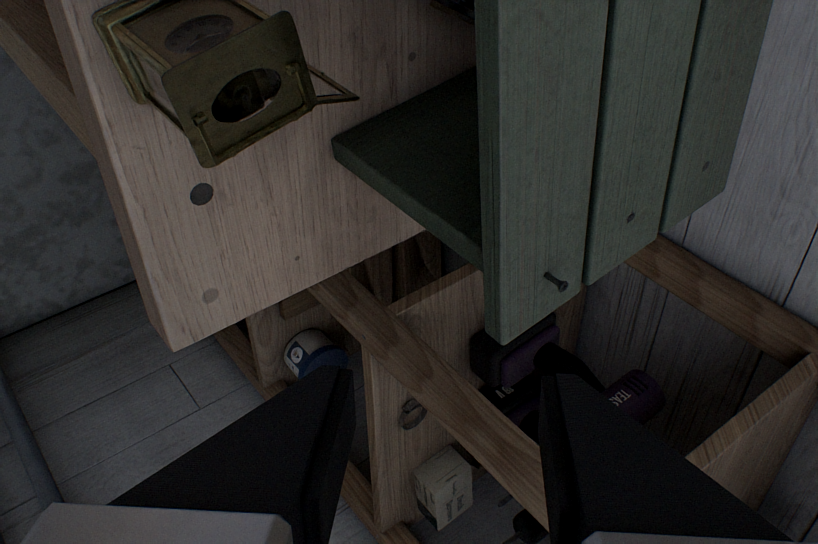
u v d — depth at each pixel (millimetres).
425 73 631
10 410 1307
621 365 1139
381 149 584
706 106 500
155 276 568
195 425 1357
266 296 652
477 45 361
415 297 876
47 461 1302
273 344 1296
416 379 785
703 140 523
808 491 943
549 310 513
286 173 594
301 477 84
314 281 680
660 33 422
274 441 91
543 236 458
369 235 694
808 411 864
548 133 405
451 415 751
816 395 843
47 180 1419
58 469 1289
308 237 646
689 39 443
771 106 772
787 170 787
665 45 431
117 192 526
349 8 550
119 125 487
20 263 1473
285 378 1365
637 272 1029
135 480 1270
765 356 910
